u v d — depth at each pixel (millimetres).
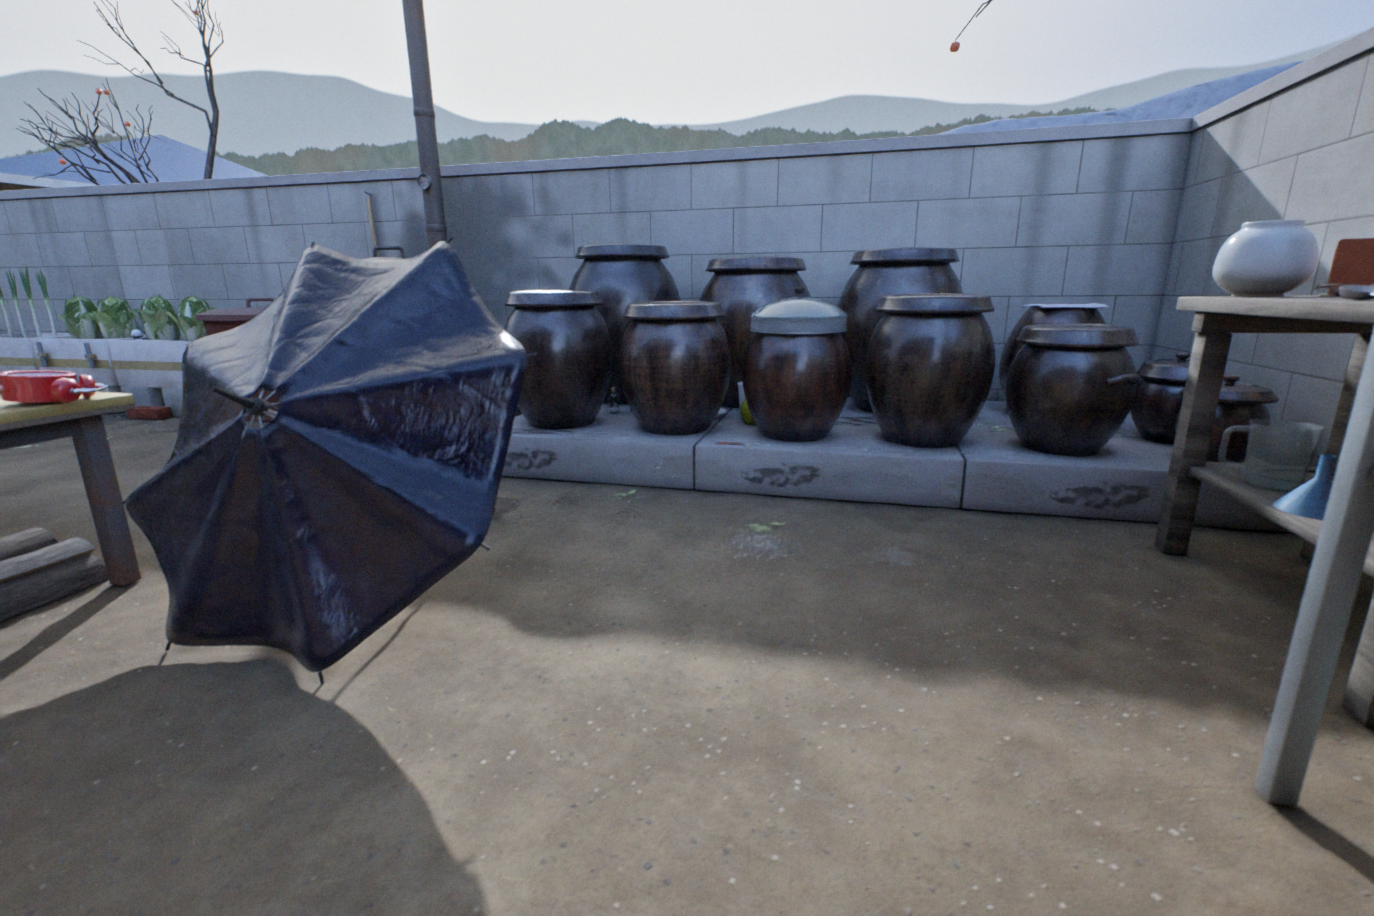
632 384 2099
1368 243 1246
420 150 2975
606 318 2551
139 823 795
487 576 1470
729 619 1272
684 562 1530
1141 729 954
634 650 1162
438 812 807
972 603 1330
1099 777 854
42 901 700
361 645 1186
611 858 743
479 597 1368
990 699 1019
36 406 1237
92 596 1398
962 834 768
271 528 1128
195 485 1200
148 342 3281
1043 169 2537
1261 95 1971
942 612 1286
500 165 3073
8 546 1413
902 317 1885
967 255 2678
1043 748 913
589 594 1382
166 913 682
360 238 3372
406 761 898
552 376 2139
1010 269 2652
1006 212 2605
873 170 2688
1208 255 2229
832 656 1142
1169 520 1534
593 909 683
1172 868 726
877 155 2670
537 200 3082
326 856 747
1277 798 804
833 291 2846
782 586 1410
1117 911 679
